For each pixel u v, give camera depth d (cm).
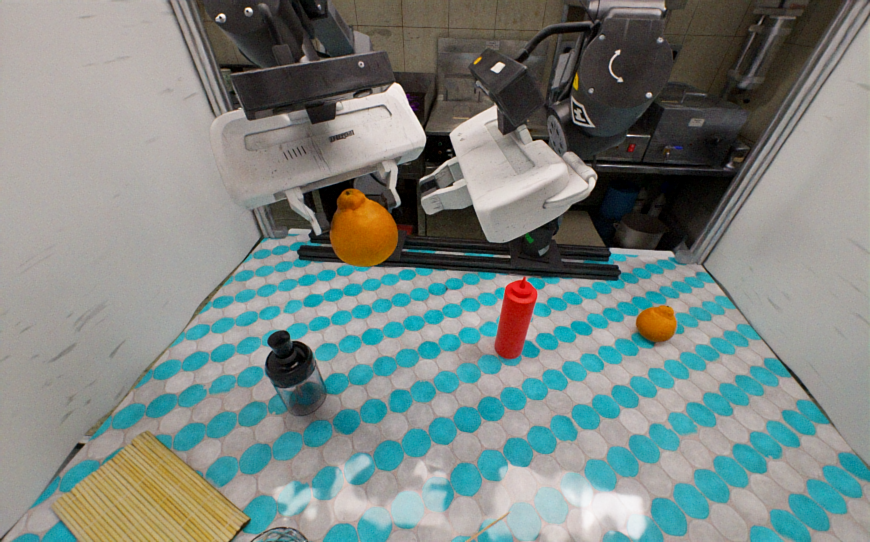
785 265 66.4
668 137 143.7
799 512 46.4
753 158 71.3
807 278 61.8
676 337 69.9
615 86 22.5
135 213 58.5
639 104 22.2
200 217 72.4
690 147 145.7
